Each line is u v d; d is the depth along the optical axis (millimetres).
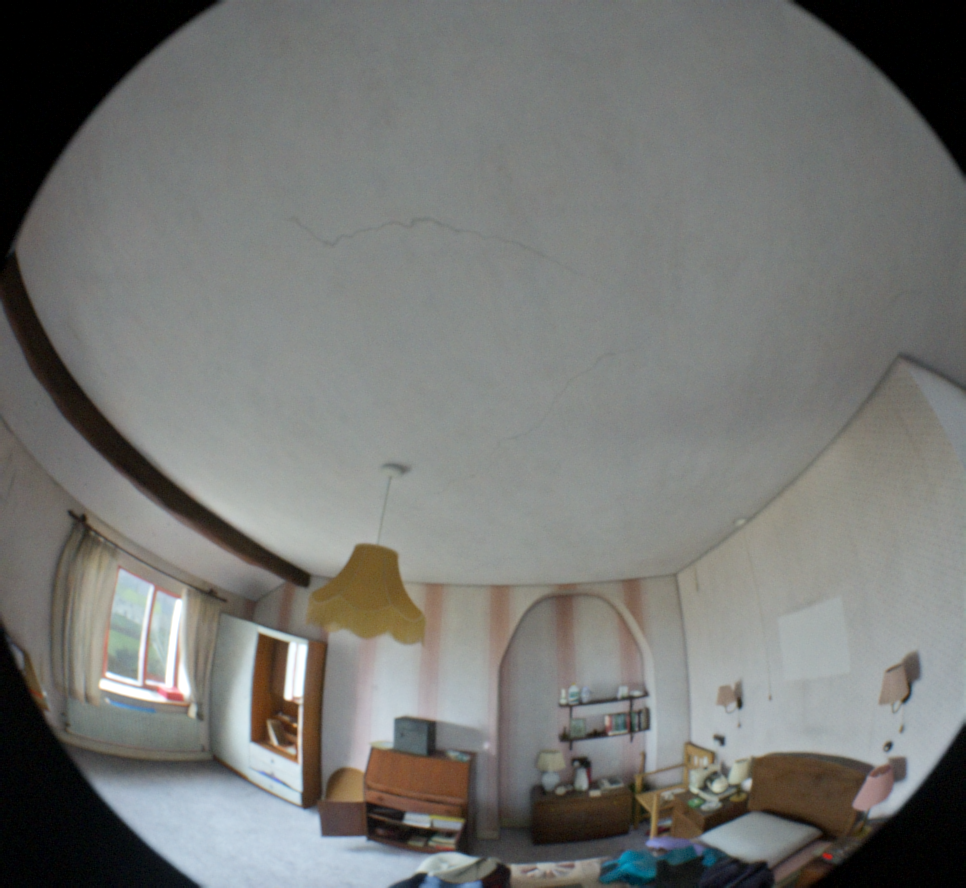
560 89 302
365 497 1461
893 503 649
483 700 2279
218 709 1676
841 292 504
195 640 1816
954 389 500
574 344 769
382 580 908
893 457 662
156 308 539
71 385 596
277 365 796
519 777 1988
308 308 658
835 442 1029
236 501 1628
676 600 2670
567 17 168
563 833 1335
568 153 407
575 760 2042
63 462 703
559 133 376
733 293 601
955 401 448
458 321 719
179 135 188
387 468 1209
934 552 378
